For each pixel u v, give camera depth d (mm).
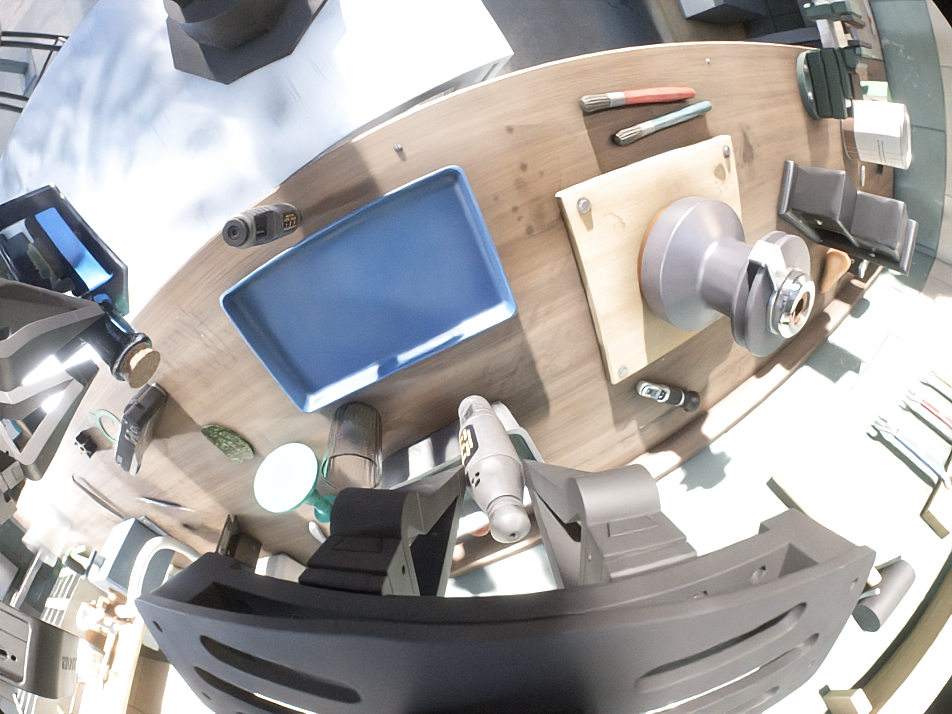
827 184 271
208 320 302
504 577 520
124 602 299
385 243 305
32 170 156
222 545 400
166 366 311
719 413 541
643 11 789
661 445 563
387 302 334
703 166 302
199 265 273
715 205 276
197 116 236
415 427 425
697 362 486
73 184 204
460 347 381
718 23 594
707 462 506
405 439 432
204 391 339
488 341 385
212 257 273
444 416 425
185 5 119
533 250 342
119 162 222
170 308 283
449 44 262
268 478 357
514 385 423
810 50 198
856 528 222
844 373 423
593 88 263
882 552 162
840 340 477
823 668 118
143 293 310
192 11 127
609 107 276
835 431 354
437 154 278
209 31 157
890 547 155
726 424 514
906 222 191
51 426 77
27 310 57
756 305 214
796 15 361
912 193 335
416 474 367
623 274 353
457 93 252
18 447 773
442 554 96
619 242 333
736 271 246
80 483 356
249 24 178
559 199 310
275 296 305
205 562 51
